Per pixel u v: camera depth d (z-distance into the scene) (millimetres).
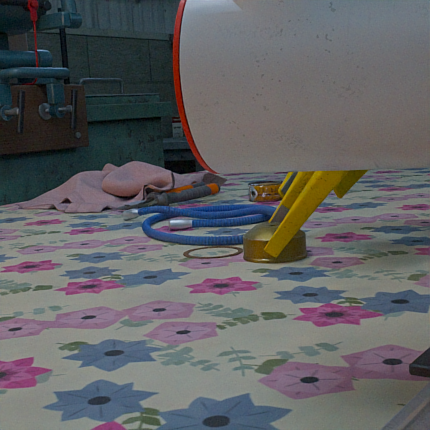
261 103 380
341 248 820
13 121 1641
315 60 364
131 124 1995
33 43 2949
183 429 378
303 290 645
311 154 396
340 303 596
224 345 508
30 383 458
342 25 360
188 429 377
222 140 402
